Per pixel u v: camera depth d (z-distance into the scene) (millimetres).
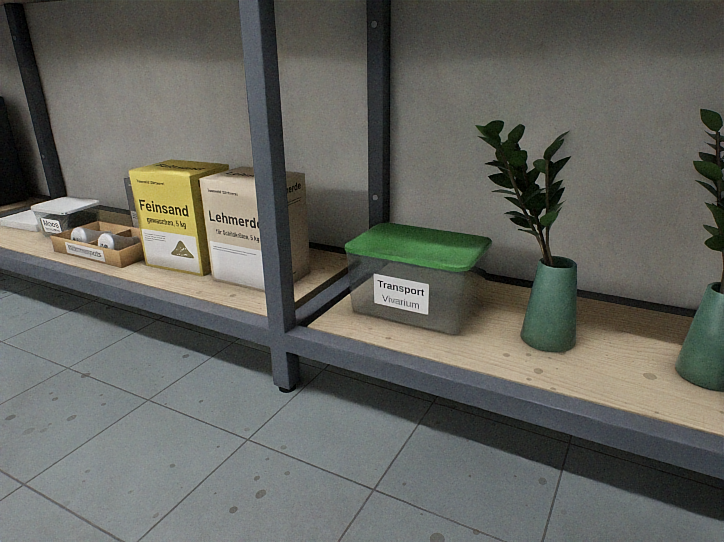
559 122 1084
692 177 1007
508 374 879
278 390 1087
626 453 904
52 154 1888
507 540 750
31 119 1914
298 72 1331
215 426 987
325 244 1476
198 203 1224
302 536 762
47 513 808
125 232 1483
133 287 1225
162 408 1039
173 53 1501
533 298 938
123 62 1604
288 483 855
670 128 997
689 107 972
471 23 1100
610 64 1007
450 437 948
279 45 1331
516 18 1057
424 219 1305
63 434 973
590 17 997
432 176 1256
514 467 879
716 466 712
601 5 982
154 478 870
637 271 1111
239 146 1502
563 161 869
